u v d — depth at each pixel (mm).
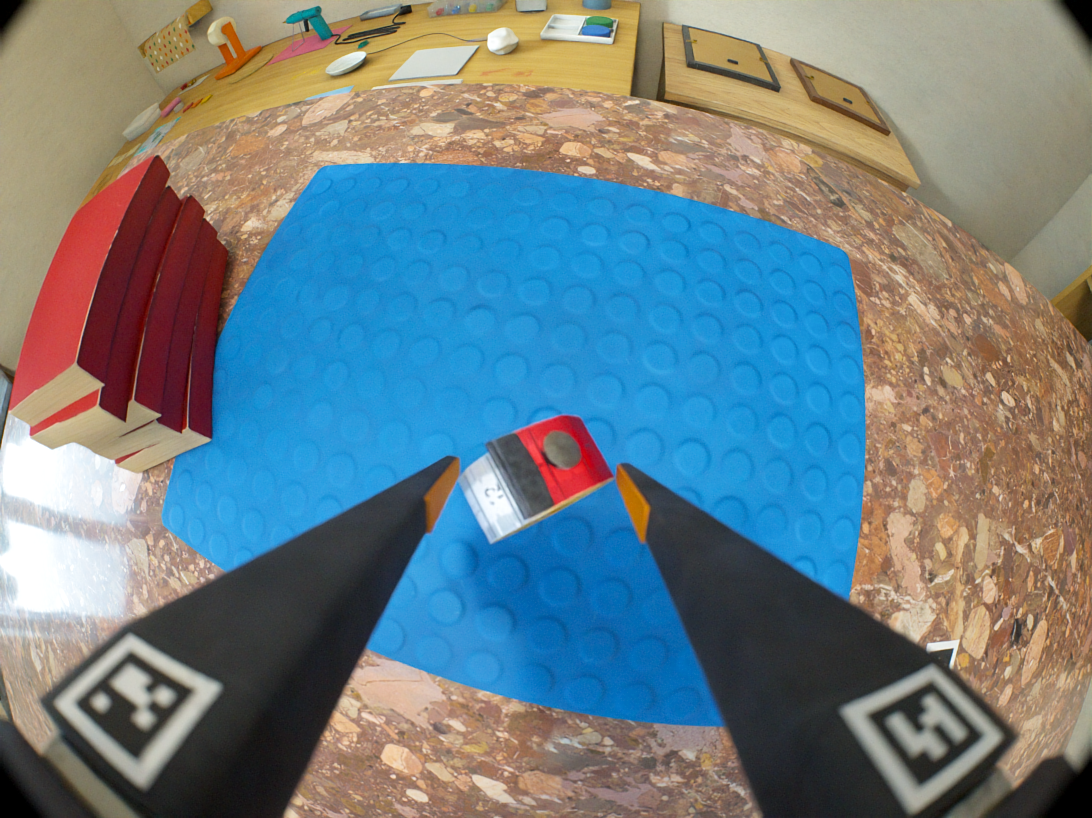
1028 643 132
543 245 264
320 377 241
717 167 293
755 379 228
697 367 232
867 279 255
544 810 155
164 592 197
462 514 211
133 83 688
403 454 223
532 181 285
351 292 260
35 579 183
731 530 85
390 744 171
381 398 234
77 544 205
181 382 210
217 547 206
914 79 544
